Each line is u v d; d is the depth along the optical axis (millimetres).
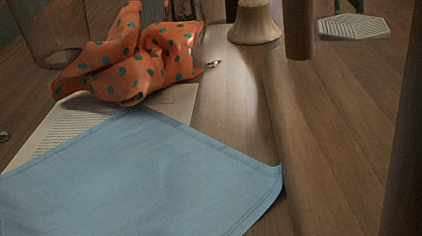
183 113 435
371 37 542
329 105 368
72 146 398
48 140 413
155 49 491
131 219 308
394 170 150
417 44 117
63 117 450
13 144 413
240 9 577
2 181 352
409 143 134
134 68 430
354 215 256
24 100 494
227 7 1438
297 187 283
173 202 320
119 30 456
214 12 3040
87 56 419
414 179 140
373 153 306
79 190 342
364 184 279
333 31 571
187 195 326
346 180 284
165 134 402
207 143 384
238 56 549
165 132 405
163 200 323
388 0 2929
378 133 326
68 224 309
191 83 494
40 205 328
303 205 268
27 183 355
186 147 380
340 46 476
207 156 367
